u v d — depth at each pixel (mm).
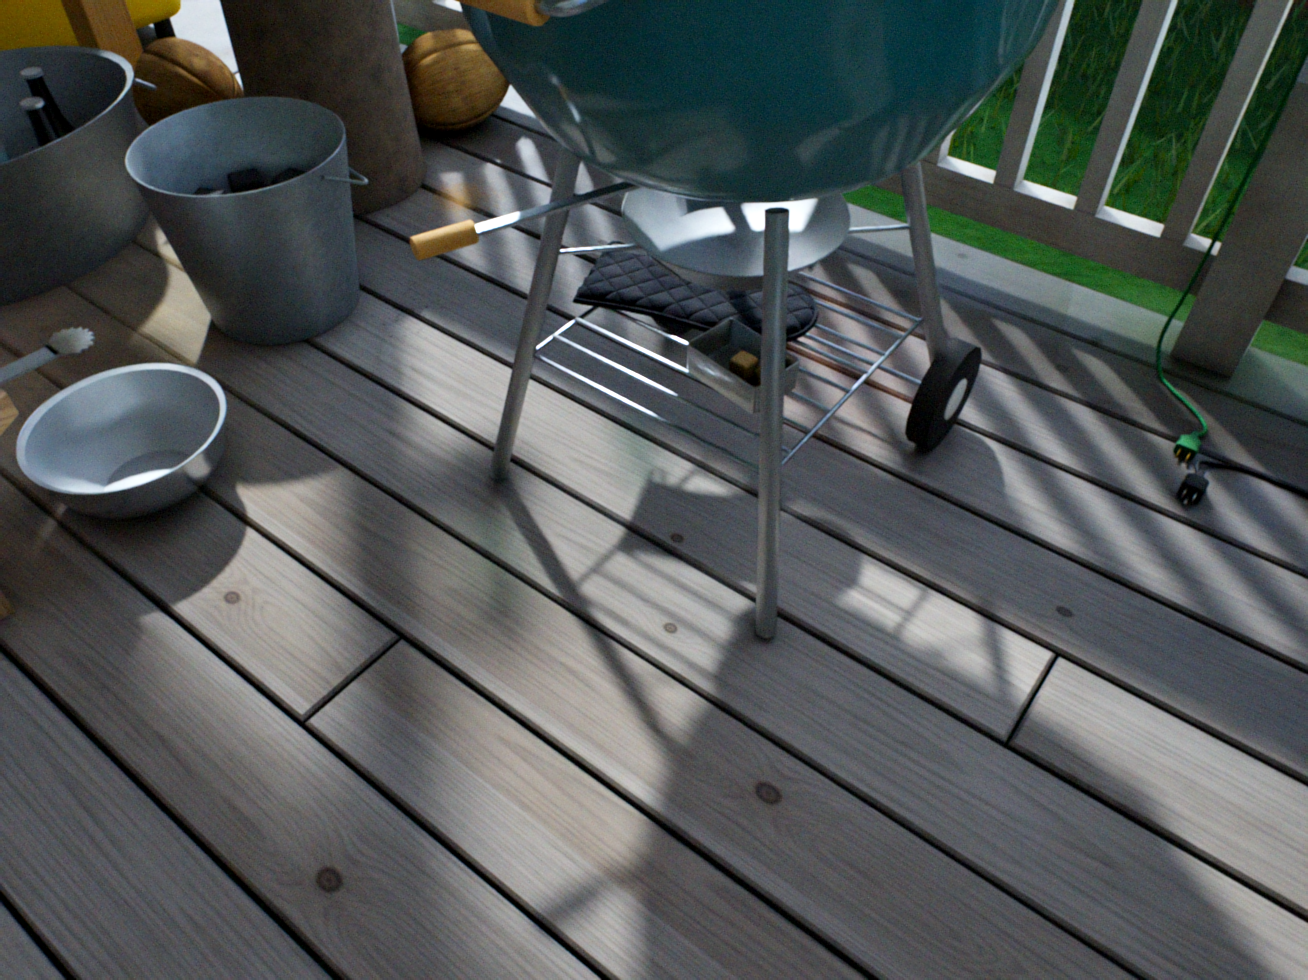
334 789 1013
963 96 781
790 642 1142
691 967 893
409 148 1816
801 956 899
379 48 1665
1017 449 1373
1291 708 1079
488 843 974
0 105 1761
